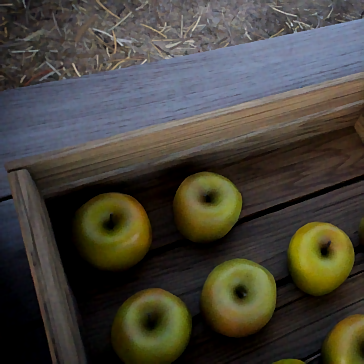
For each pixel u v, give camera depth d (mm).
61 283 408
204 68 680
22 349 475
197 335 501
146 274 519
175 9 1646
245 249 555
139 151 486
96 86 629
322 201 606
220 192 513
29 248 395
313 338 524
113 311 495
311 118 597
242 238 560
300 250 500
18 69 1411
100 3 1588
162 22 1607
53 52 1463
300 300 541
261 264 550
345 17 1806
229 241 555
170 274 524
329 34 763
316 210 598
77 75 1443
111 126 606
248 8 1721
